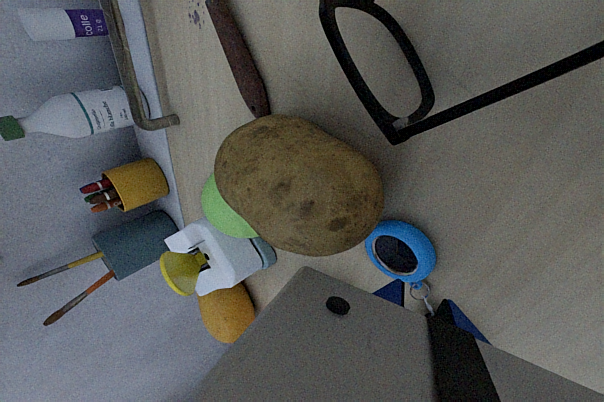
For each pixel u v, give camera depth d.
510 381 0.073
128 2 0.294
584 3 0.098
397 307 0.090
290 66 0.191
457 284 0.176
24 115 0.358
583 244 0.126
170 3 0.248
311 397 0.053
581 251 0.127
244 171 0.146
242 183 0.144
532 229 0.136
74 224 0.470
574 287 0.135
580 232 0.125
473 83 0.127
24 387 0.575
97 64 0.380
